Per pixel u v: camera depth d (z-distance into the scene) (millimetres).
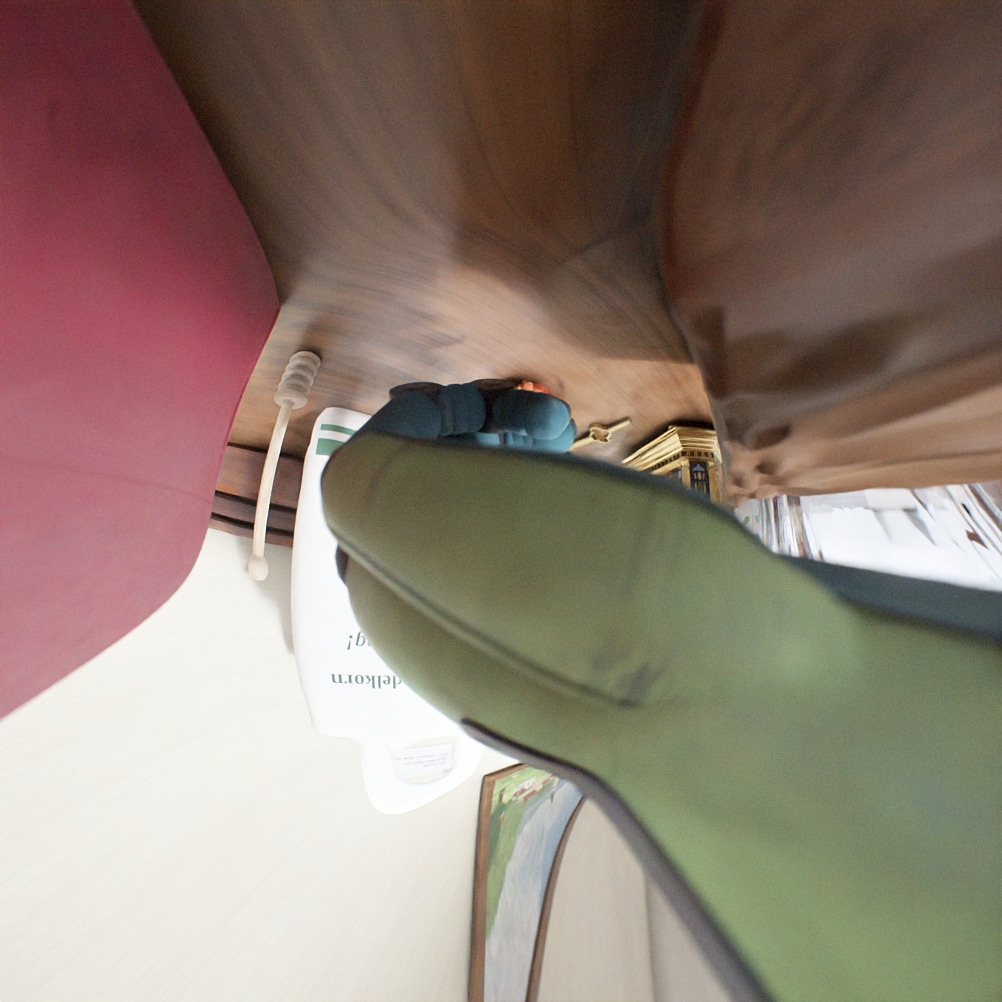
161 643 225
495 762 522
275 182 54
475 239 62
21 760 206
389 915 357
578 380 146
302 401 128
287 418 125
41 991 224
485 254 71
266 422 209
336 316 100
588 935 719
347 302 92
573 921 676
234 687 254
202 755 241
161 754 229
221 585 265
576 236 56
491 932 467
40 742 207
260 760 264
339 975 324
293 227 59
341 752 324
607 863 868
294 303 82
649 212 51
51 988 225
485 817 465
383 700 190
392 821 356
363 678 185
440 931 410
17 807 208
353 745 342
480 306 101
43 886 216
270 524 308
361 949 337
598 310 92
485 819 464
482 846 455
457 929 431
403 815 368
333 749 317
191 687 235
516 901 517
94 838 221
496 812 493
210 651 244
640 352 112
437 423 73
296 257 65
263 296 60
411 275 82
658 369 120
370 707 183
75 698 210
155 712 226
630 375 132
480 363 142
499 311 104
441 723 212
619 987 796
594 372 136
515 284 87
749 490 56
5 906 212
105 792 220
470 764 219
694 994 982
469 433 96
